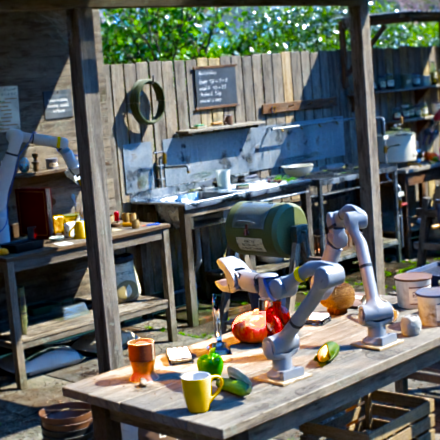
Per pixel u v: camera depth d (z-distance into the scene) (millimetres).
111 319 4468
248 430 3071
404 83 9941
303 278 3175
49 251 6242
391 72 10006
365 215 3726
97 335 4497
